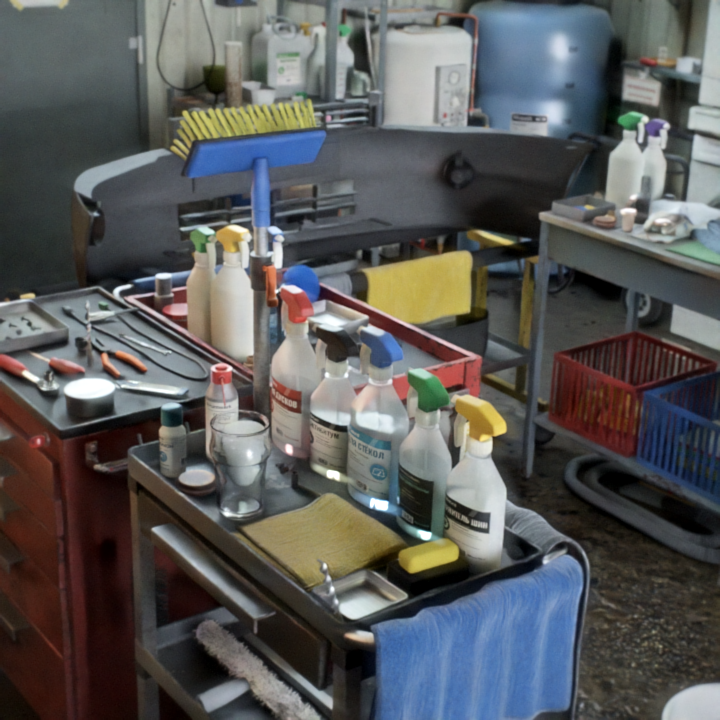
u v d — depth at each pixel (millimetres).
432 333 3915
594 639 3250
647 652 3205
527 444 4017
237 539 1851
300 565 1832
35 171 5049
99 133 5157
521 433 4391
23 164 5011
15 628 2568
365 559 1855
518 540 1888
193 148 2075
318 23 5483
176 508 1995
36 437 2321
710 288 3330
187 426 2239
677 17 5666
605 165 6175
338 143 3946
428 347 2764
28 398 2419
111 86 5125
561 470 4136
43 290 3468
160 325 2767
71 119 5070
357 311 2954
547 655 1789
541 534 1885
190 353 2656
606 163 6167
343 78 5722
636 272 3526
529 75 5623
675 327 5307
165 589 2513
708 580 3532
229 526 1960
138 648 2227
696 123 4961
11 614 2614
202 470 2088
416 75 5443
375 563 1864
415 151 4085
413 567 1783
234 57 5016
